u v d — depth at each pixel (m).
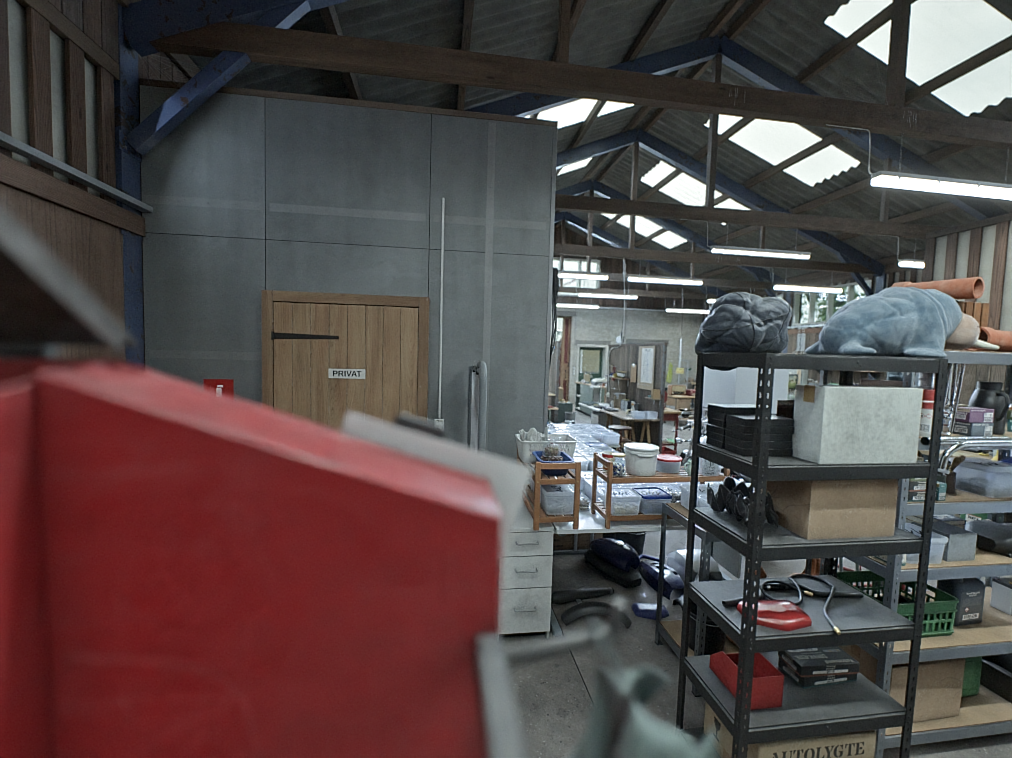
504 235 3.401
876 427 1.567
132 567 0.310
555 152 3.409
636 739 0.327
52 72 2.373
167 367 3.129
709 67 6.793
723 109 3.449
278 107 3.116
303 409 3.235
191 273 3.110
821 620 1.659
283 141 3.136
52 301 0.334
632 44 5.768
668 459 2.844
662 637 2.807
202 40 2.887
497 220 3.385
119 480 0.305
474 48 4.733
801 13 5.487
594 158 10.026
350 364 3.260
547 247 3.454
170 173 3.048
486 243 3.385
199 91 2.911
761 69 6.161
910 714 1.658
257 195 3.136
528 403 3.518
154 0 2.824
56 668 0.308
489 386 3.465
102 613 0.310
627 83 3.303
